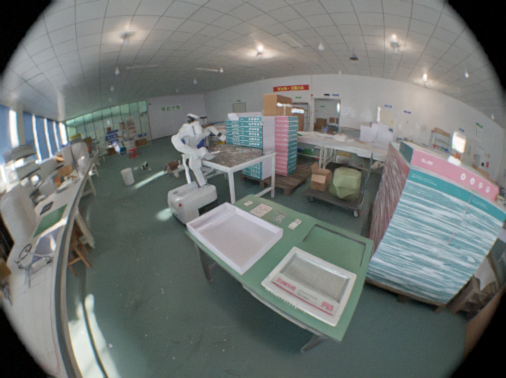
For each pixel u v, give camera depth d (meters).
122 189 3.169
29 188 1.459
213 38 3.225
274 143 2.867
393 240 0.800
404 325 0.591
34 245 0.472
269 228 0.990
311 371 0.554
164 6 1.359
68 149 2.484
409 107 4.613
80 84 2.848
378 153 2.504
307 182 3.056
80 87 3.058
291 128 2.691
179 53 3.838
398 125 5.407
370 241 0.819
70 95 3.099
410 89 4.167
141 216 2.192
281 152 2.897
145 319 0.871
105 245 1.559
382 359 0.441
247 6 1.834
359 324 0.776
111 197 2.815
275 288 0.600
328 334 0.416
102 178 4.116
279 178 2.976
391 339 0.549
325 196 2.203
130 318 0.839
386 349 0.498
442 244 0.516
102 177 4.218
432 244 0.581
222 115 13.481
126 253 1.497
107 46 1.821
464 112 2.153
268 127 2.607
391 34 1.553
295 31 2.845
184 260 1.493
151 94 9.293
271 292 0.613
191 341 0.784
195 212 1.925
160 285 1.198
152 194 2.862
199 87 10.495
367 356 0.521
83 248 1.267
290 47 3.989
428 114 3.966
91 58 1.880
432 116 3.829
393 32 1.436
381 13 1.046
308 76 7.562
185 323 0.910
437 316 0.447
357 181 1.866
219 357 0.695
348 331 0.755
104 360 0.402
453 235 0.445
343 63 4.662
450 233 0.464
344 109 7.090
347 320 0.447
